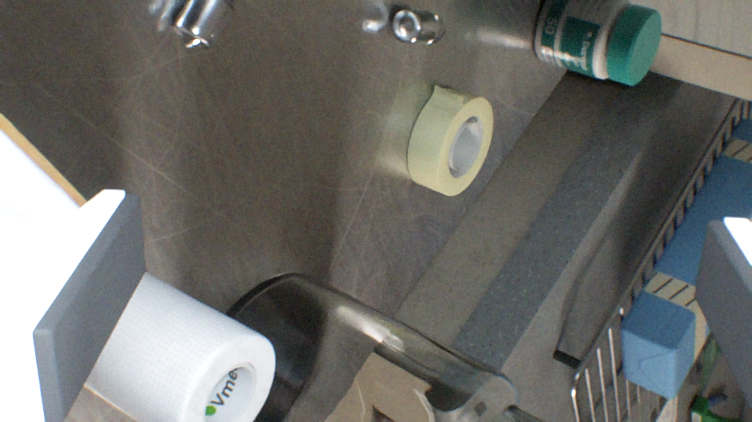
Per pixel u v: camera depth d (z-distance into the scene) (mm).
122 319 314
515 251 668
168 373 299
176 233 379
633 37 545
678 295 710
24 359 90
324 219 463
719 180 759
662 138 732
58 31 301
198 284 401
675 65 686
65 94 311
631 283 706
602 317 770
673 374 719
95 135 328
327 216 464
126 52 326
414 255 553
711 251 116
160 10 332
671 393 744
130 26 324
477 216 712
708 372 1181
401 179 510
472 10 508
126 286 116
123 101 333
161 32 336
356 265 503
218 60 364
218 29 335
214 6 331
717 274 114
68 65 308
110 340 312
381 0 437
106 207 115
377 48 448
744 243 111
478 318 644
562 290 665
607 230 700
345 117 447
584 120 743
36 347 92
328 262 479
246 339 309
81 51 311
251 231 419
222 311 422
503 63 560
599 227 683
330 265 482
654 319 703
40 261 101
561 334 698
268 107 398
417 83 489
